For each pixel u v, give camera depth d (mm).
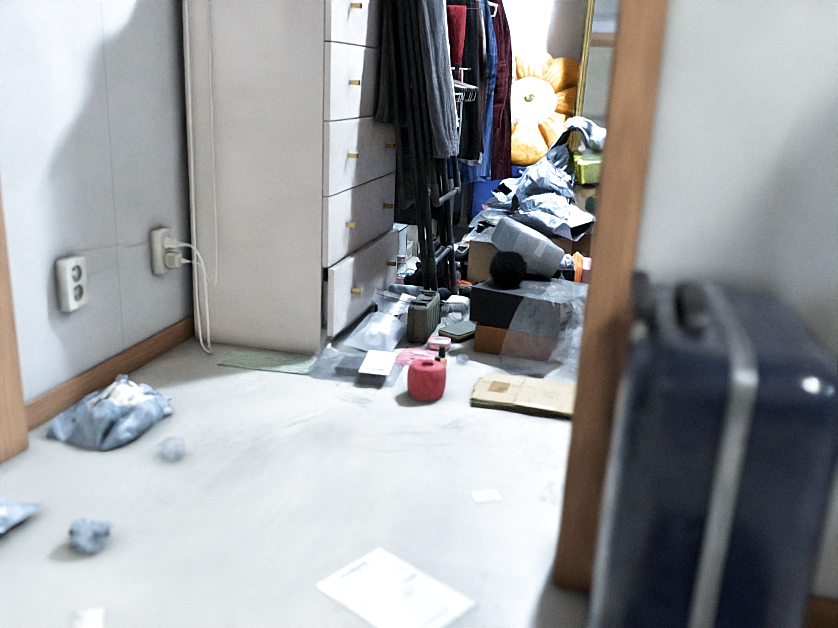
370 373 2113
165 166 2147
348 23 2122
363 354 2304
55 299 1774
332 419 1864
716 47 1019
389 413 1912
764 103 1023
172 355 2223
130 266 2042
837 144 1015
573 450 1209
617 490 838
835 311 1071
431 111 2364
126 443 1698
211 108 2128
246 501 1494
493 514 1490
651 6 1015
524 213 2981
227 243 2242
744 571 809
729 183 1060
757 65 1013
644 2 1016
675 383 777
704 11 1011
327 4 1990
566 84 3800
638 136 1062
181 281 2300
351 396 2001
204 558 1315
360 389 2048
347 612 1200
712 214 1076
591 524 1236
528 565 1338
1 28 1530
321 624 1171
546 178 3118
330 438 1767
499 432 1838
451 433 1820
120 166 1951
